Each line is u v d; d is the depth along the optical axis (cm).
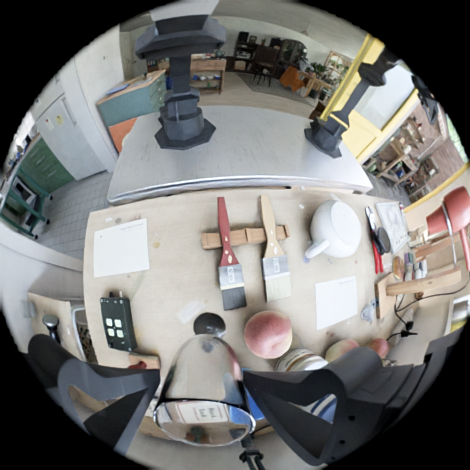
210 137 40.9
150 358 18.1
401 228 42.1
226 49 203.2
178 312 23.3
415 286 18.2
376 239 33.2
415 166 125.7
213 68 130.3
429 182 142.0
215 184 39.5
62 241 81.1
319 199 35.7
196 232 28.2
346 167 50.3
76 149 64.5
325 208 26.2
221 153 39.9
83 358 16.1
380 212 39.4
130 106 63.3
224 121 46.0
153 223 27.4
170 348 20.9
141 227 26.6
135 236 25.9
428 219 14.3
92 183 104.5
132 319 21.2
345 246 23.9
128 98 55.8
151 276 24.4
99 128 60.6
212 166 37.8
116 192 31.6
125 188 32.3
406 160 114.2
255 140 44.2
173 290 24.4
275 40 148.4
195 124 35.5
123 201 35.0
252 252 28.6
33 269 19.1
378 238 31.0
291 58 213.4
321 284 28.6
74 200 95.2
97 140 68.5
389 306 27.8
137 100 61.3
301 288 27.8
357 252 33.0
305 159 45.4
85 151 73.4
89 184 103.4
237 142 42.5
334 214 24.8
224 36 5.0
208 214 29.6
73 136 51.1
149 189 34.0
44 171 52.3
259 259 28.4
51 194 88.6
